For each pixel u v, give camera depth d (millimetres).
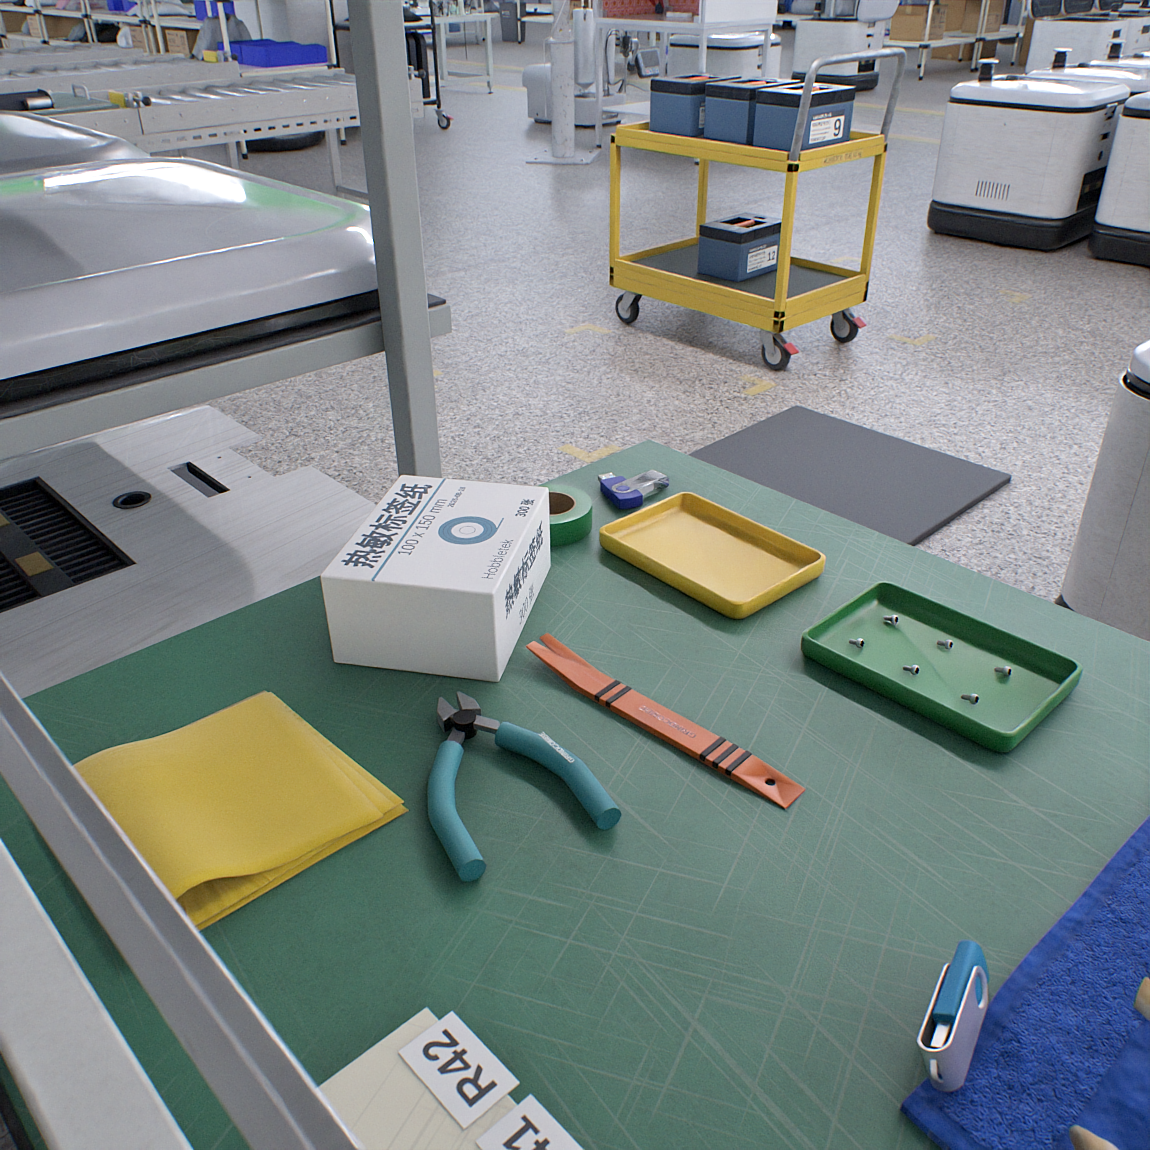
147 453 1183
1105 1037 390
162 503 1076
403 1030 391
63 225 853
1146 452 1539
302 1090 157
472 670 586
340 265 847
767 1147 360
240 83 4369
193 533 1020
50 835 244
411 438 904
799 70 8778
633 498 759
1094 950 424
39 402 717
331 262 843
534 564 645
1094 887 452
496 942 435
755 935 437
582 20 6896
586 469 824
